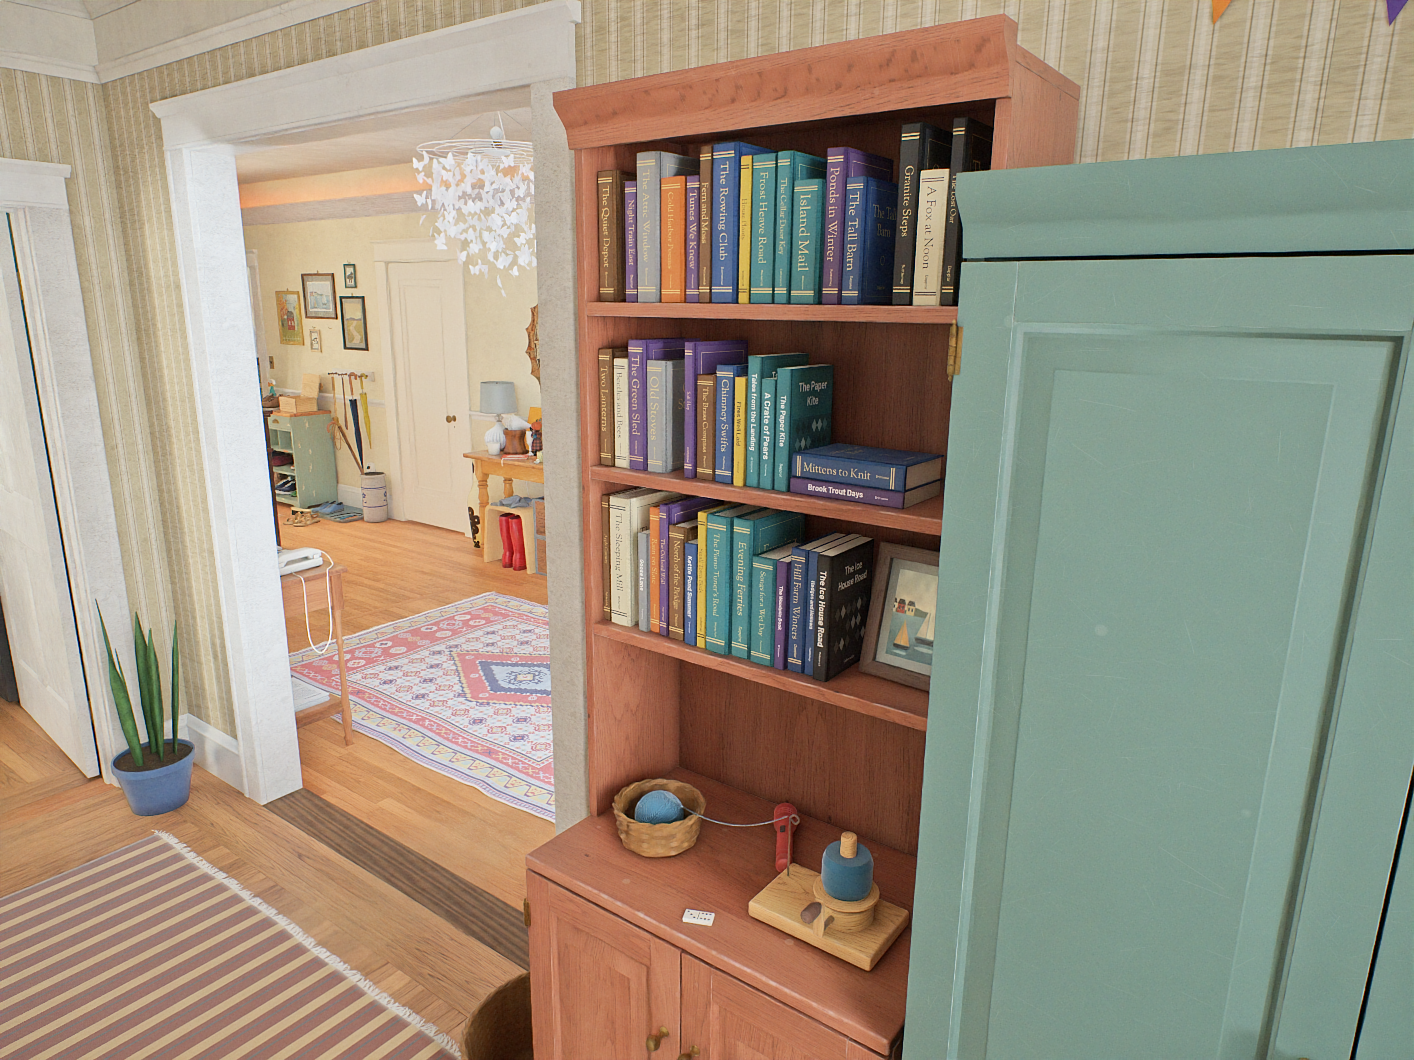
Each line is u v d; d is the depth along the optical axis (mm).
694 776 1937
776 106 1248
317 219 7459
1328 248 775
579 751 2190
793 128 1504
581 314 1555
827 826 1757
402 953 2560
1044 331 924
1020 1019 1082
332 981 2443
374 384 7440
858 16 1474
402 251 6875
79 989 2406
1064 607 959
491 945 2591
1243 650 866
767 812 1803
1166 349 861
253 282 8202
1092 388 902
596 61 1802
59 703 3545
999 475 973
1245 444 833
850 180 1253
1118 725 949
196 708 3524
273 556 3185
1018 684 1007
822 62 1167
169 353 3104
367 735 3822
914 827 1656
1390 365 765
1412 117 1096
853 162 1269
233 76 2563
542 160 1911
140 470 3308
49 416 3098
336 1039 2252
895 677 1423
